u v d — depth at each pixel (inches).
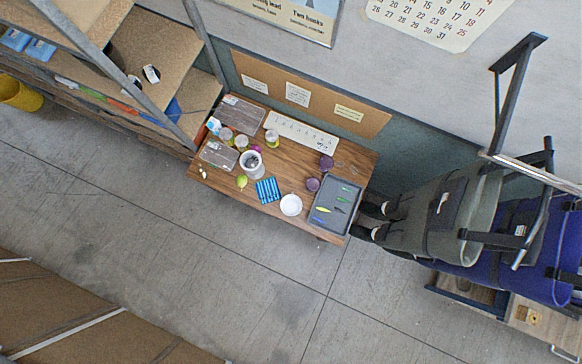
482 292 81.40
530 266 36.54
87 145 95.87
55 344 58.30
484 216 35.69
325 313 85.46
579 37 23.05
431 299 86.61
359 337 84.16
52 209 91.22
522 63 24.40
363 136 56.45
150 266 87.82
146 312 85.02
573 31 22.83
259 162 52.55
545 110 31.38
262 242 89.69
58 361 54.37
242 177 57.20
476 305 63.07
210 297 86.09
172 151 90.81
